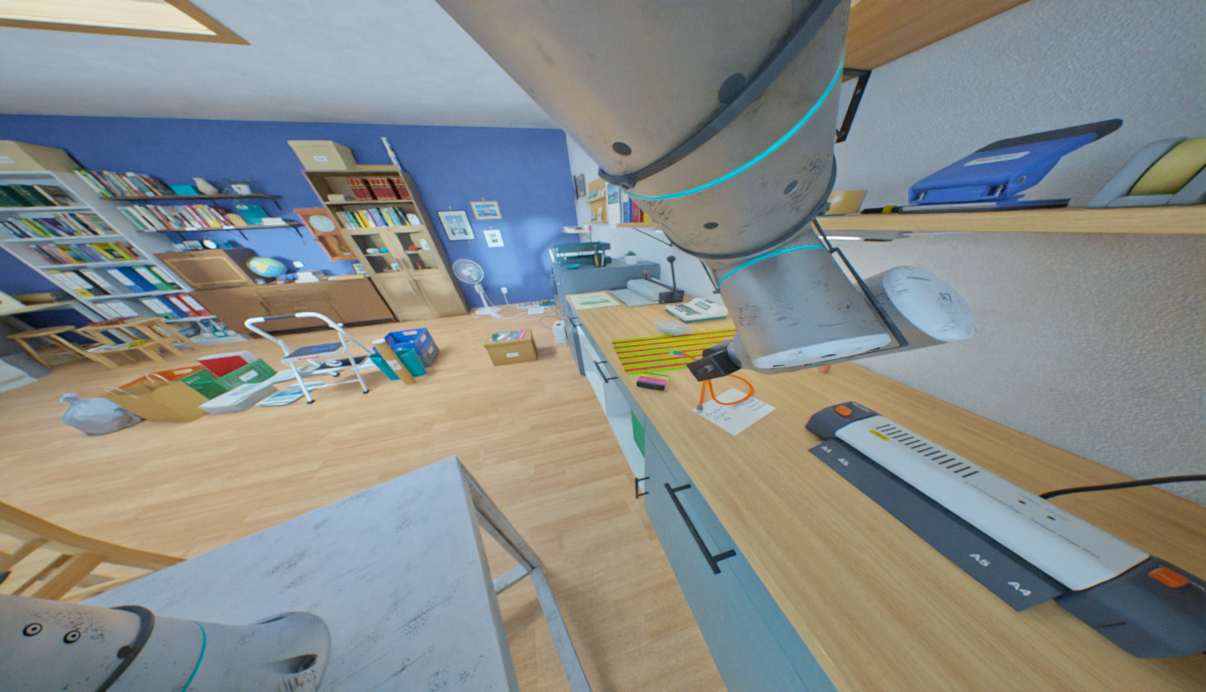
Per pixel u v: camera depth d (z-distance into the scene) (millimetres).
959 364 564
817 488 415
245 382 2141
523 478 1265
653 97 82
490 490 1215
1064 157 403
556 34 68
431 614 289
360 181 2667
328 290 3037
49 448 1607
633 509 1105
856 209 518
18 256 2317
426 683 245
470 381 2089
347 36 1447
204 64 1617
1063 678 240
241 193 2464
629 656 733
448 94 2122
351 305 3188
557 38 69
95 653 160
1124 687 234
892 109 560
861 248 674
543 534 1032
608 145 105
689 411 593
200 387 2054
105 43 1410
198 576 332
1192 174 243
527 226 3508
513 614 823
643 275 1702
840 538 350
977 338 531
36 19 1228
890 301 223
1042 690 234
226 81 1801
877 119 586
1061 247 424
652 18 64
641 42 68
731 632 514
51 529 670
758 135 99
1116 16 348
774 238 171
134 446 1589
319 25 1362
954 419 534
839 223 441
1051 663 248
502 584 801
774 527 366
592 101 85
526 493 1193
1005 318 493
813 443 495
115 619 177
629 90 80
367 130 2634
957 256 528
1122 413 412
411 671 253
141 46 1445
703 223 150
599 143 105
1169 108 334
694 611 734
